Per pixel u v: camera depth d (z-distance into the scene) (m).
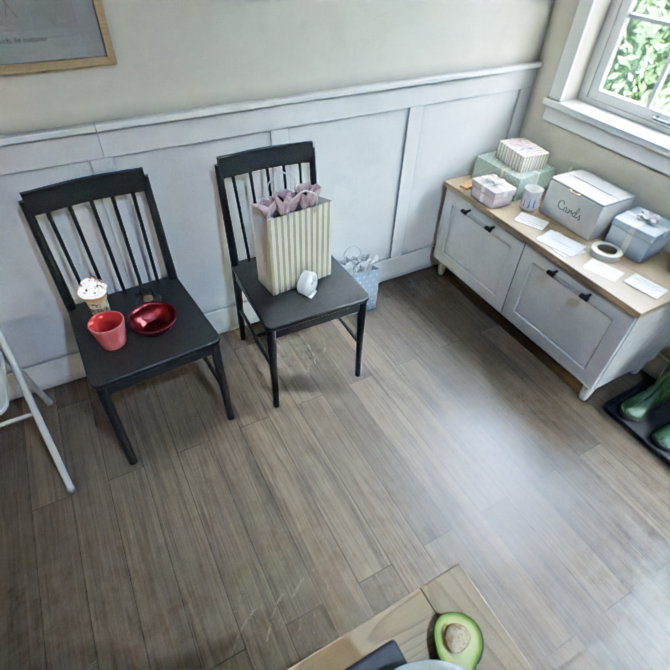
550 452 1.874
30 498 1.670
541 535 1.634
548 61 2.163
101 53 1.396
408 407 2.012
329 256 1.847
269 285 1.792
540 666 1.359
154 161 1.664
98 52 1.391
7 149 1.428
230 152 1.775
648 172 1.931
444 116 2.146
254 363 2.164
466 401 2.045
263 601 1.458
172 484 1.725
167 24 1.438
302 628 1.409
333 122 1.901
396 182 2.253
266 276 1.799
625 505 1.723
